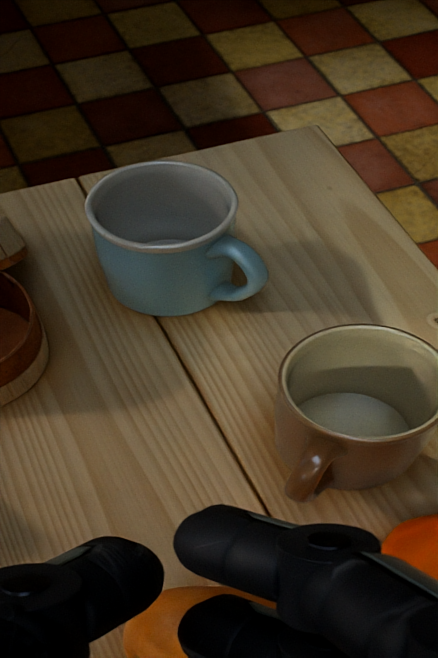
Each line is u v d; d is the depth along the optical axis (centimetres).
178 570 49.6
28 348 53.1
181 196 58.4
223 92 185.9
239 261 52.8
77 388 56.5
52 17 201.2
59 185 66.9
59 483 52.7
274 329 59.1
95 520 51.4
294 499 46.5
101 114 182.3
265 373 57.1
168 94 185.7
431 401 49.4
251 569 15.4
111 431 54.7
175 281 55.1
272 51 193.7
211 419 55.3
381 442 44.2
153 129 179.6
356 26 198.6
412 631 12.2
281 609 15.2
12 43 196.0
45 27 199.1
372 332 48.4
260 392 56.3
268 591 15.3
